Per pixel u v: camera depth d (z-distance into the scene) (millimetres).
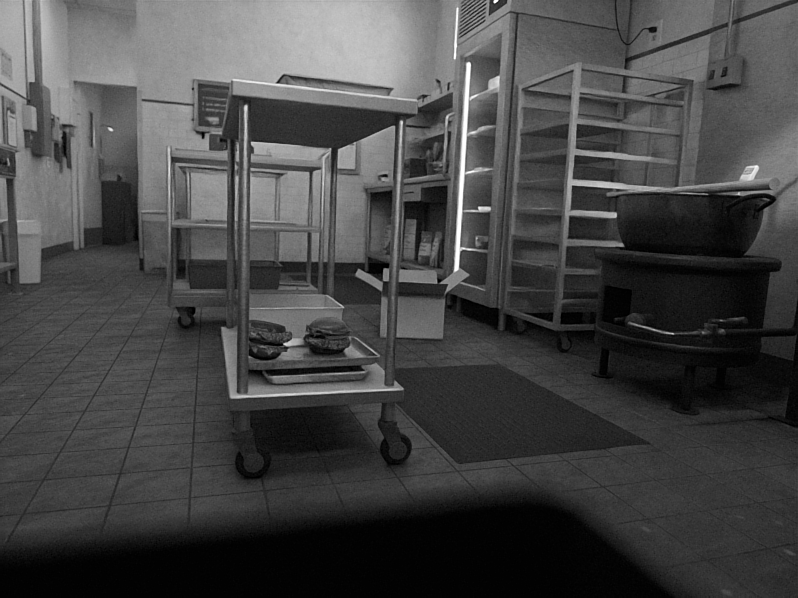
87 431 1552
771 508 1299
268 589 156
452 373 2287
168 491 1248
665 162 2787
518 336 3123
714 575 1036
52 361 2210
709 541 1149
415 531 168
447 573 173
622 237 2162
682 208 1920
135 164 9800
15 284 3697
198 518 1146
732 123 2589
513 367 2454
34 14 5515
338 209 5902
